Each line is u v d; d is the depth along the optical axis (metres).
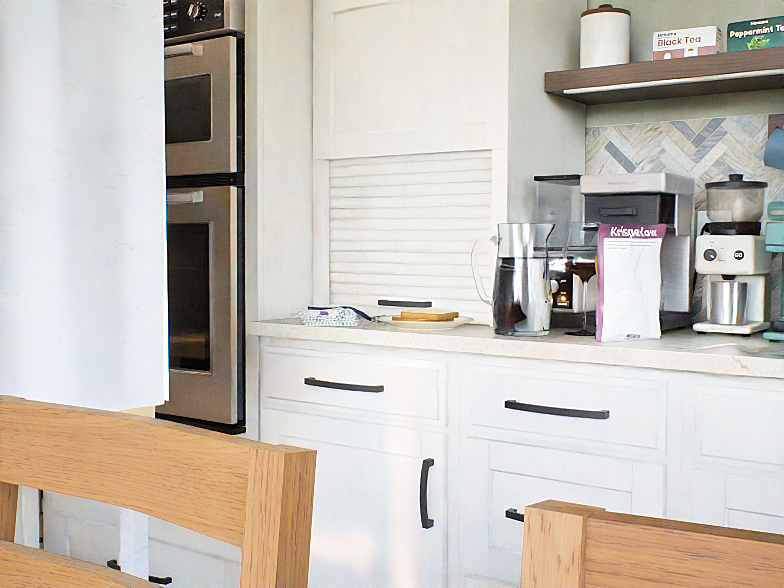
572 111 2.296
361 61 2.263
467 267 2.129
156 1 1.633
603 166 2.339
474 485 1.865
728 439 1.571
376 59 2.237
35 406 0.836
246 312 2.242
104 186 1.568
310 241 2.369
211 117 2.215
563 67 2.246
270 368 2.175
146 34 1.623
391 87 2.215
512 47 2.035
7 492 0.876
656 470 1.646
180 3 2.273
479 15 2.069
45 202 1.473
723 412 1.575
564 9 2.240
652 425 1.647
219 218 2.214
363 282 2.304
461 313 2.144
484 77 2.068
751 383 1.567
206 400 2.264
